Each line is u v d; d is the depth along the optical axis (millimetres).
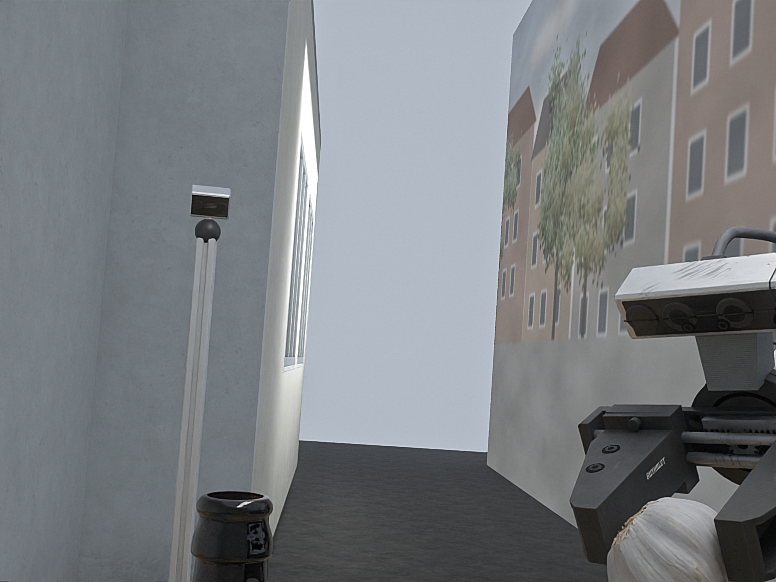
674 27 5826
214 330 3406
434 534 6539
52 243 2760
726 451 427
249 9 3486
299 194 5542
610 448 419
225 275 3420
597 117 7491
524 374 9612
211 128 3451
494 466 10941
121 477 3355
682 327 416
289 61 3767
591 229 7428
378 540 6182
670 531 342
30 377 2647
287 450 6271
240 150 3452
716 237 4937
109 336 3384
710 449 432
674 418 421
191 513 990
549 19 9643
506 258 11139
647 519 351
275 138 3462
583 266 7591
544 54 9769
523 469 9328
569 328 7900
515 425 9885
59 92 2723
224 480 3374
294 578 4974
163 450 3369
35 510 2782
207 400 3389
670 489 414
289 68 3796
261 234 3437
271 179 3451
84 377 3225
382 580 5065
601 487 386
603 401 6765
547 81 9520
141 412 3373
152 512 3353
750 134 4610
